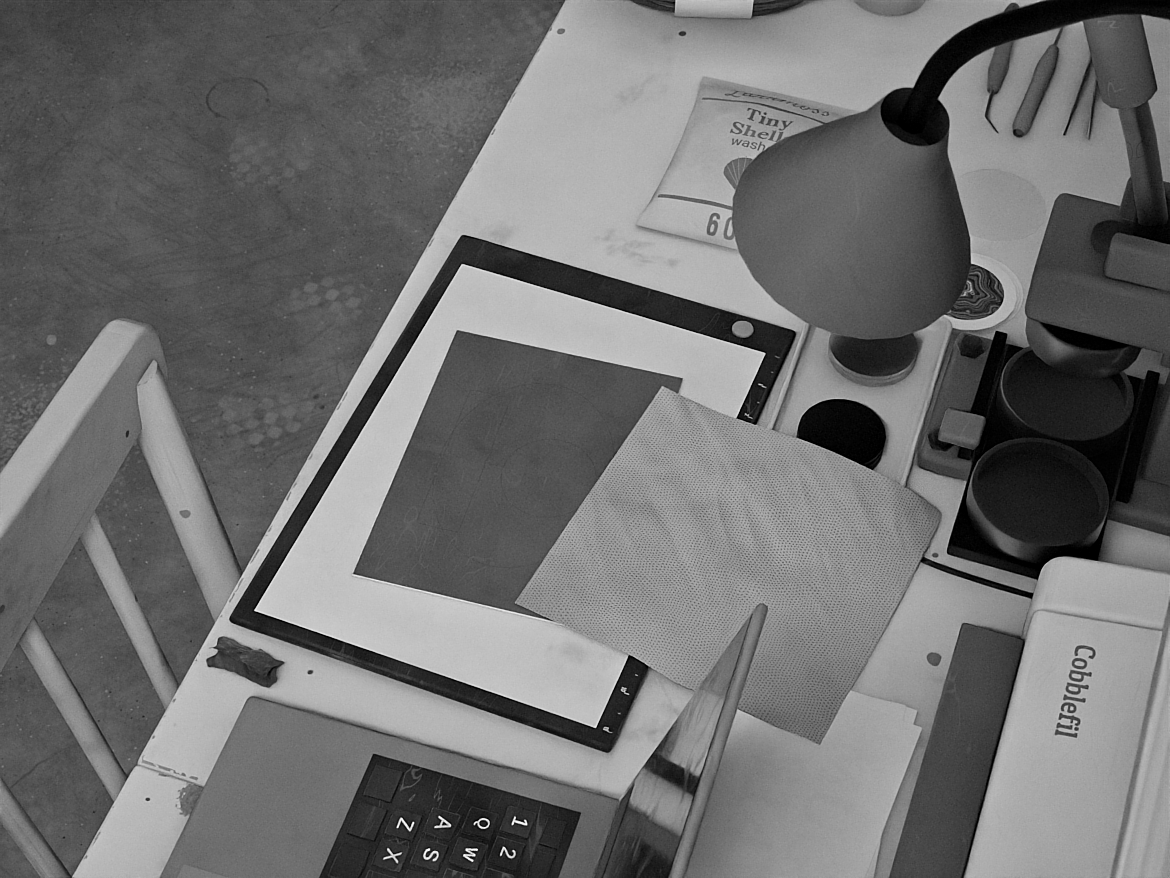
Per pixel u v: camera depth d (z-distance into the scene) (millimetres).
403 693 1175
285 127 2569
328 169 2523
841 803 1128
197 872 1085
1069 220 1176
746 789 1133
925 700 1176
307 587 1210
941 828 1086
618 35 1536
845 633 1201
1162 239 1131
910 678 1185
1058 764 1075
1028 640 1133
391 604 1203
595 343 1332
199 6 2714
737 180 1414
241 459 2238
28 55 2649
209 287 2397
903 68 1517
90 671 2066
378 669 1176
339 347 2341
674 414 1293
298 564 1220
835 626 1204
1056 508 1218
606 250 1397
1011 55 1527
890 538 1237
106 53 2653
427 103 2599
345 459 1270
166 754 1148
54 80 2619
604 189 1434
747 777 1138
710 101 1471
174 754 1148
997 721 1128
